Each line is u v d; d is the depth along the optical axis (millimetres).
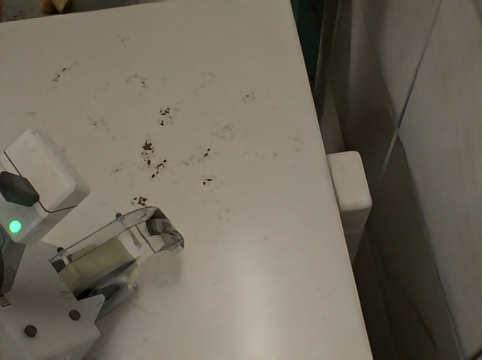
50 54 573
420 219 570
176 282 481
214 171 519
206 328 466
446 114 477
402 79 566
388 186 654
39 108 550
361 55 688
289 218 500
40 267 372
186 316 470
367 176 734
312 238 492
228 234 496
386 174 656
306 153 523
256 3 589
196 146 529
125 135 536
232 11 586
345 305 470
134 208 508
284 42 570
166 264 488
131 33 580
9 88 559
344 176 535
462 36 432
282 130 532
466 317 493
